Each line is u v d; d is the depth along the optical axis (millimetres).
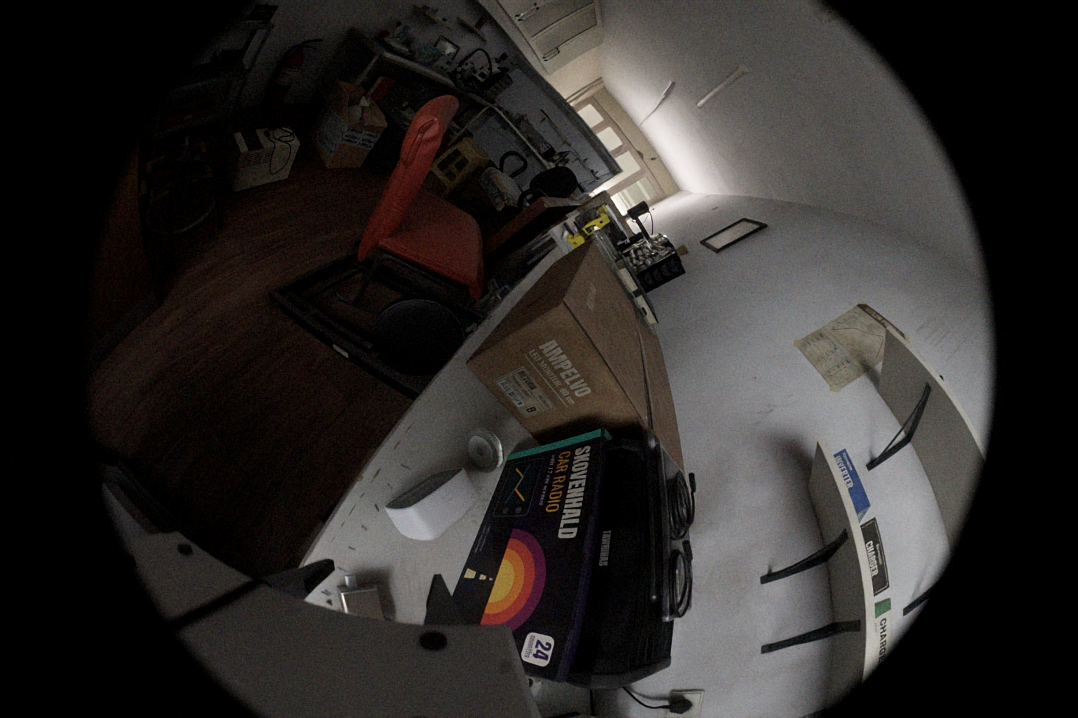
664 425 571
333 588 164
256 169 572
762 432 621
